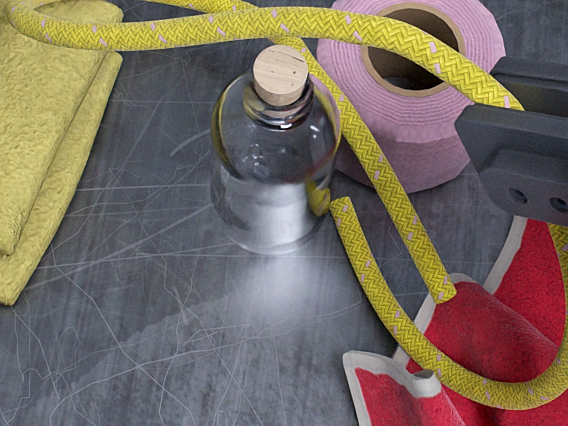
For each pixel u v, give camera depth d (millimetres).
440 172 482
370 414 451
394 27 349
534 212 343
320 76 453
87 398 453
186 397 456
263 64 399
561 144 329
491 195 349
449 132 455
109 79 493
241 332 468
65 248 475
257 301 473
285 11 364
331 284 478
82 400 453
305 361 465
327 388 462
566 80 341
